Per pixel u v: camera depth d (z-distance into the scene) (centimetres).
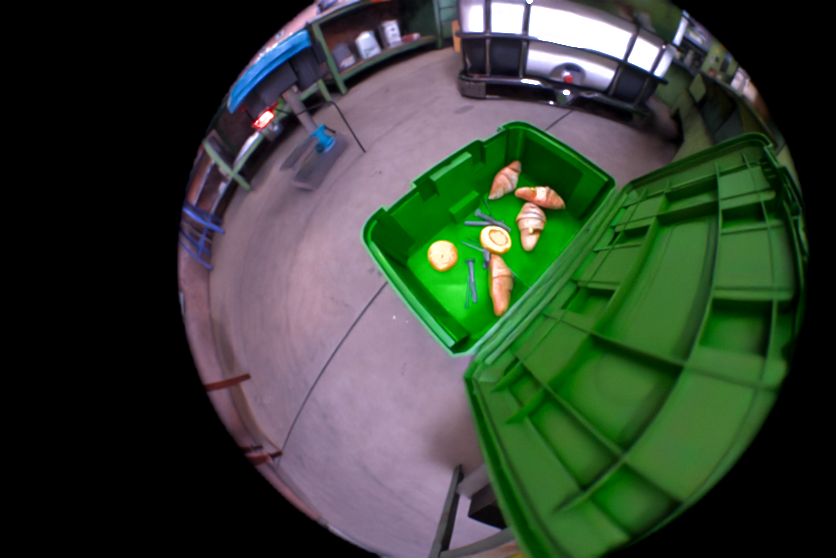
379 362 37.5
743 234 6.8
